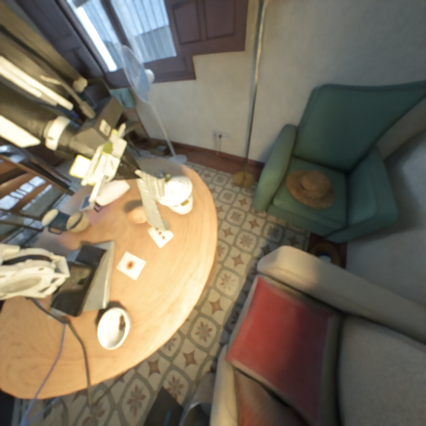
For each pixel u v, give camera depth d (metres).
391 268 0.538
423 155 0.586
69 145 0.167
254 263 1.010
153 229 0.428
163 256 0.378
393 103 0.507
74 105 1.873
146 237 0.417
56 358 0.264
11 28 0.110
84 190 0.593
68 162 2.354
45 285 0.242
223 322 0.830
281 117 0.998
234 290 0.927
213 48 0.735
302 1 0.516
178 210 0.395
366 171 0.680
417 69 0.524
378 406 0.280
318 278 0.416
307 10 0.524
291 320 0.415
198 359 0.731
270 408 0.314
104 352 0.263
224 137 1.452
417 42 0.492
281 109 0.946
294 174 0.878
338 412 0.336
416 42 0.492
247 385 0.353
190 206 0.420
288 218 0.961
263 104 0.982
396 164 0.701
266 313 0.441
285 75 0.749
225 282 0.962
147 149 2.089
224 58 0.820
